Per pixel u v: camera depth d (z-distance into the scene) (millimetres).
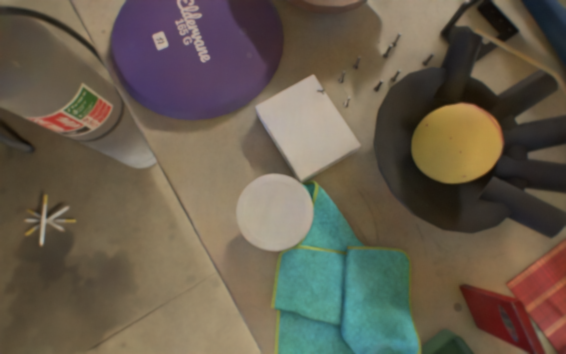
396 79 437
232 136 420
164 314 1071
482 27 454
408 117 397
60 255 1106
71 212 1135
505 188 349
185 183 408
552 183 339
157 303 1078
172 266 1101
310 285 377
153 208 1140
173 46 417
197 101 409
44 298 1079
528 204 333
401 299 372
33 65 583
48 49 599
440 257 392
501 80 438
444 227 340
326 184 408
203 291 1086
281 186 317
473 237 397
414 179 383
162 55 414
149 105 418
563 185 335
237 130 422
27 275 1093
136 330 1061
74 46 1262
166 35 420
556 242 396
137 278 1093
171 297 1082
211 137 420
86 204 1141
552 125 347
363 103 430
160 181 1159
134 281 1091
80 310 1072
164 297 1081
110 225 1127
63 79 638
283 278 379
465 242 395
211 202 403
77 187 1153
